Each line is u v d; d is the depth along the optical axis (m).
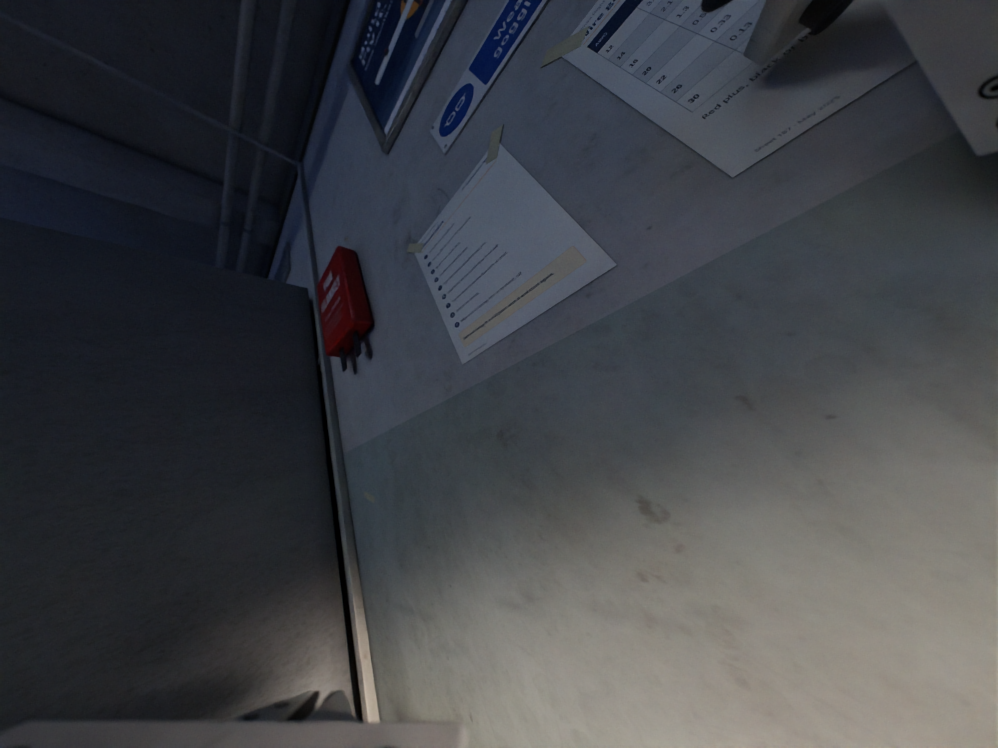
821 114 0.141
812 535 0.133
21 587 0.310
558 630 0.219
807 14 0.128
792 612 0.136
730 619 0.151
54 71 0.913
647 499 0.183
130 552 0.368
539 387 0.249
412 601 0.363
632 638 0.183
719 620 0.154
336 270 0.576
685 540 0.167
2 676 0.279
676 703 0.165
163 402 0.476
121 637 0.330
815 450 0.135
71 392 0.417
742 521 0.151
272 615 0.414
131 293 0.539
